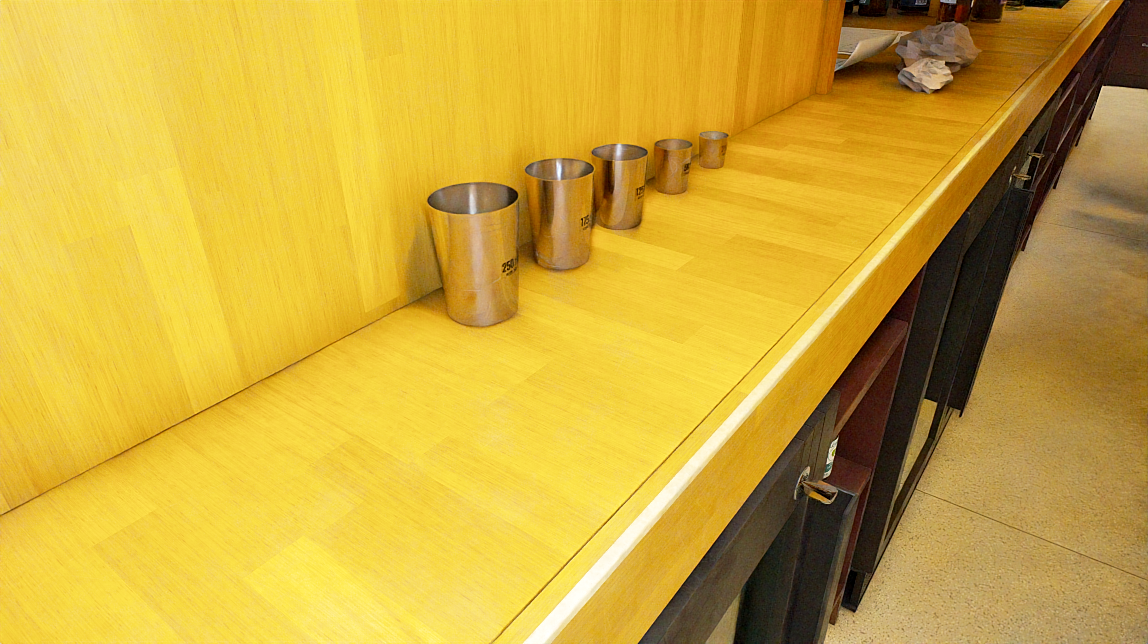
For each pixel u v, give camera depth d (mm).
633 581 383
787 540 708
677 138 855
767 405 489
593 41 673
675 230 704
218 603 335
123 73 369
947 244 1043
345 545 364
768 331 539
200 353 448
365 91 489
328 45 457
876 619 1435
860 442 1215
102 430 414
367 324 551
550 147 667
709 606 502
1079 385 2108
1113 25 3455
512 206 513
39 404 383
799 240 680
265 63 428
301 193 472
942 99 1140
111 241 388
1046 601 1467
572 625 336
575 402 465
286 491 398
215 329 452
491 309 543
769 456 532
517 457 420
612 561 354
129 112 377
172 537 370
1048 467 1809
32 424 383
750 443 483
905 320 1082
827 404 633
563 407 461
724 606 535
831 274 618
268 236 462
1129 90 5222
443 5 521
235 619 327
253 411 461
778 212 741
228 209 436
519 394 474
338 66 467
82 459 409
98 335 397
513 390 478
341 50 465
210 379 459
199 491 399
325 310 515
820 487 618
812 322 550
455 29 536
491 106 590
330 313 520
